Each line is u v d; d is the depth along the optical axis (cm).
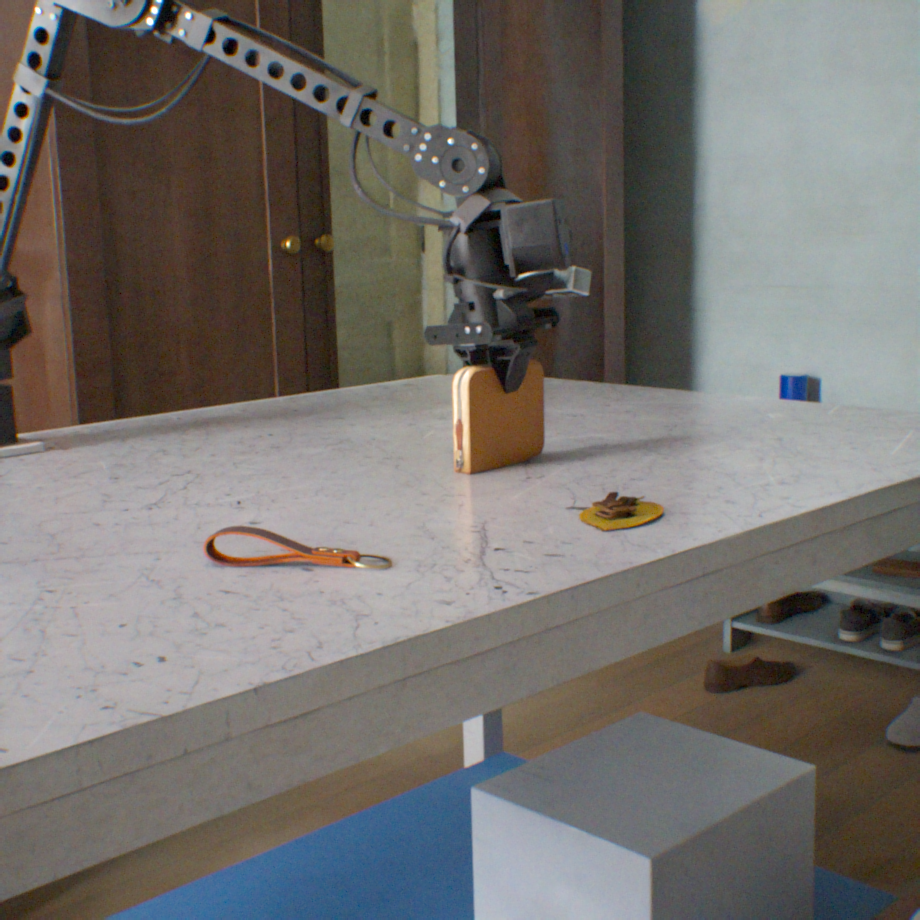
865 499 120.2
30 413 248.5
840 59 334.0
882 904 173.8
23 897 229.6
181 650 81.6
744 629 341.1
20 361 248.2
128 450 153.2
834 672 328.4
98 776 68.5
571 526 110.6
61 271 232.9
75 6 136.2
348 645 81.6
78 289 233.8
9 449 150.8
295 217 265.5
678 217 375.2
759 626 338.4
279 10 257.3
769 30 346.6
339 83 134.4
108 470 141.2
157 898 180.6
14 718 71.1
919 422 157.1
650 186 380.3
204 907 177.9
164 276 246.7
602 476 130.8
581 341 333.6
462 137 129.7
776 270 355.8
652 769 159.3
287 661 79.0
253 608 89.9
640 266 387.0
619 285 340.6
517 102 307.9
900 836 242.7
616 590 96.5
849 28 331.0
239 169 255.8
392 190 131.9
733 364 369.8
